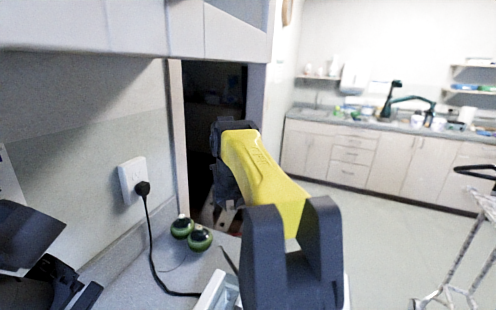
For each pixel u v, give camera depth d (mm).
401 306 1414
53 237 253
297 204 214
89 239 507
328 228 197
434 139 2176
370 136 2380
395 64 2555
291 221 224
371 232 2043
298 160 2777
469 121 2268
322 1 2615
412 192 2408
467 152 2112
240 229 1996
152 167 662
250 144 312
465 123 2181
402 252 1835
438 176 2267
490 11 2144
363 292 1490
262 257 179
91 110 460
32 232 234
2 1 89
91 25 123
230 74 3337
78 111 436
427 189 2344
